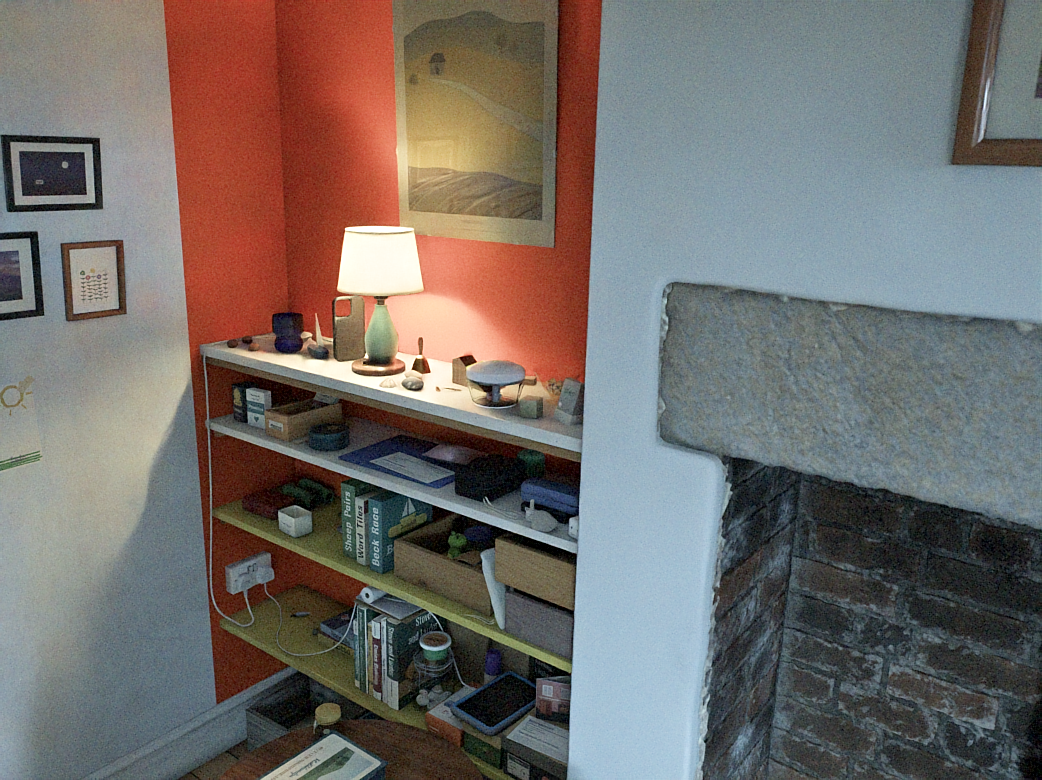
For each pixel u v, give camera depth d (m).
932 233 1.219
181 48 2.257
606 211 1.531
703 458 1.515
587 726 1.791
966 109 1.143
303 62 2.426
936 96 1.183
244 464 2.647
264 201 2.539
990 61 1.117
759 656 1.879
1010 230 1.160
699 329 1.497
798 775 2.023
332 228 2.484
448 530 2.312
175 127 2.282
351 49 2.304
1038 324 1.176
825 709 1.955
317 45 2.379
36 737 2.275
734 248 1.400
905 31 1.191
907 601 1.791
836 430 1.382
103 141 2.141
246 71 2.418
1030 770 1.710
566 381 1.819
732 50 1.341
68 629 2.292
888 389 1.324
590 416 1.637
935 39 1.171
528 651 1.894
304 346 2.458
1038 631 1.654
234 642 2.737
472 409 1.881
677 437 1.560
